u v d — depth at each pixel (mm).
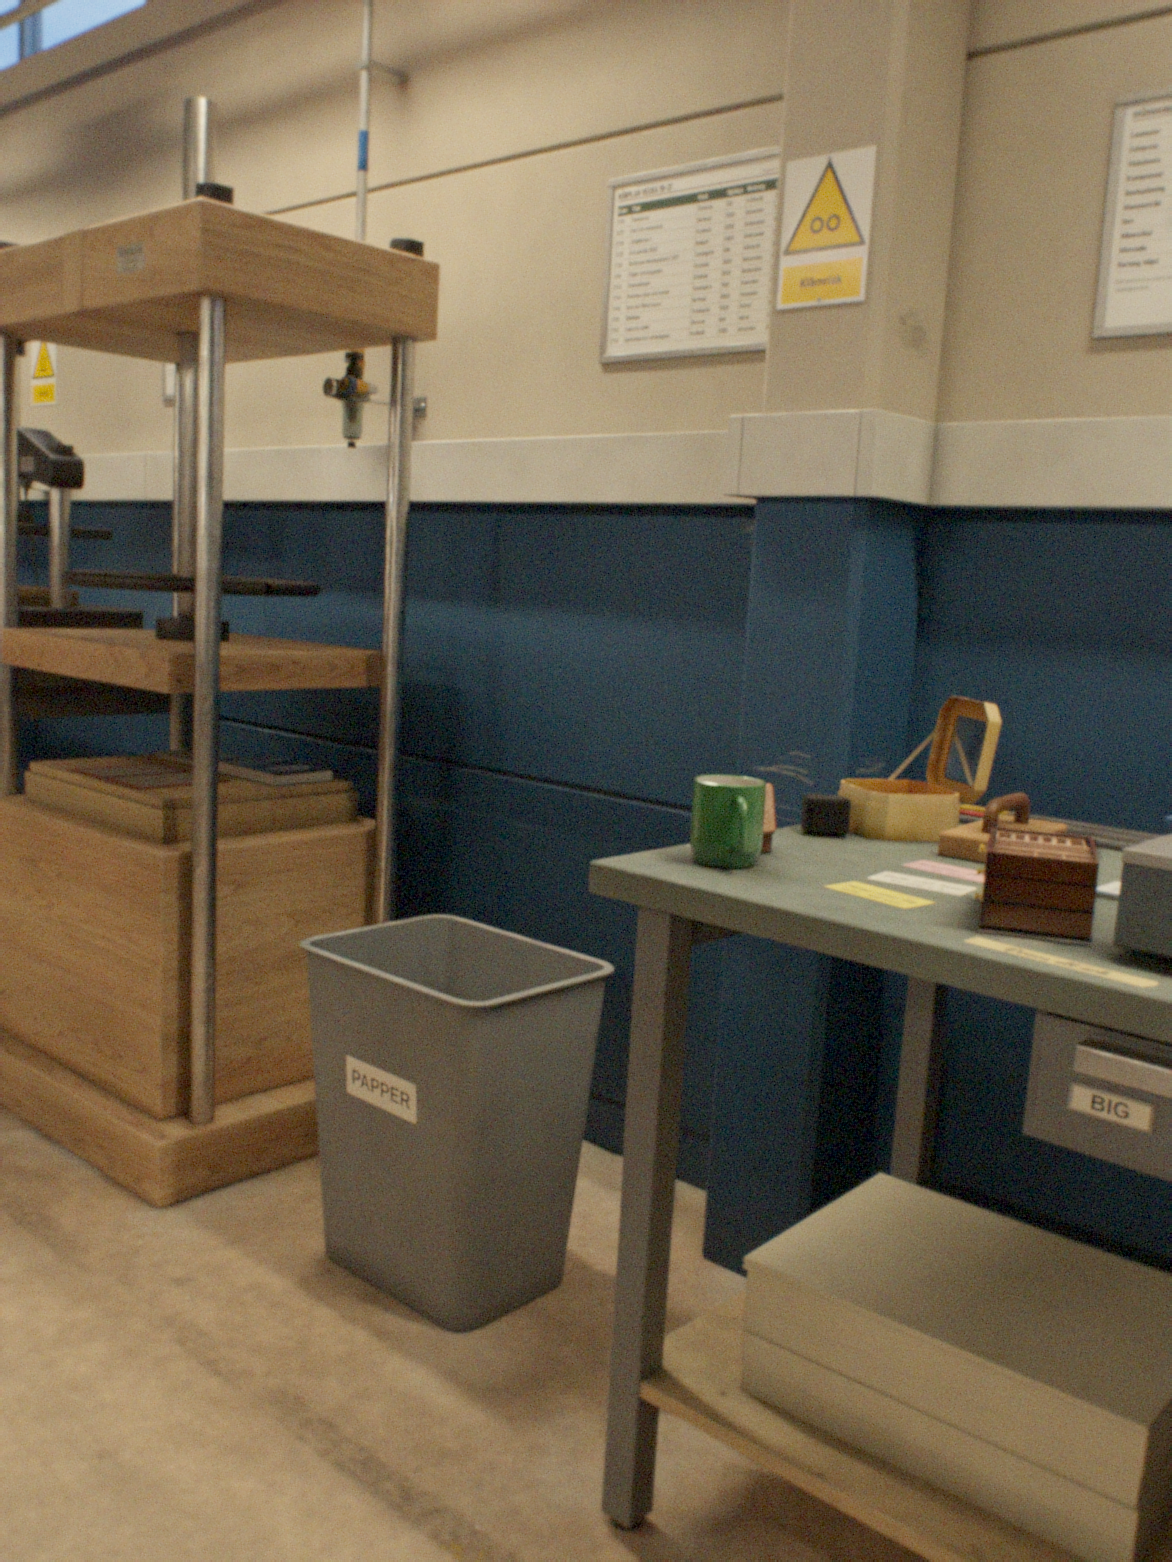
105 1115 2411
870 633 2014
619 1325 1564
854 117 1912
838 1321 1455
